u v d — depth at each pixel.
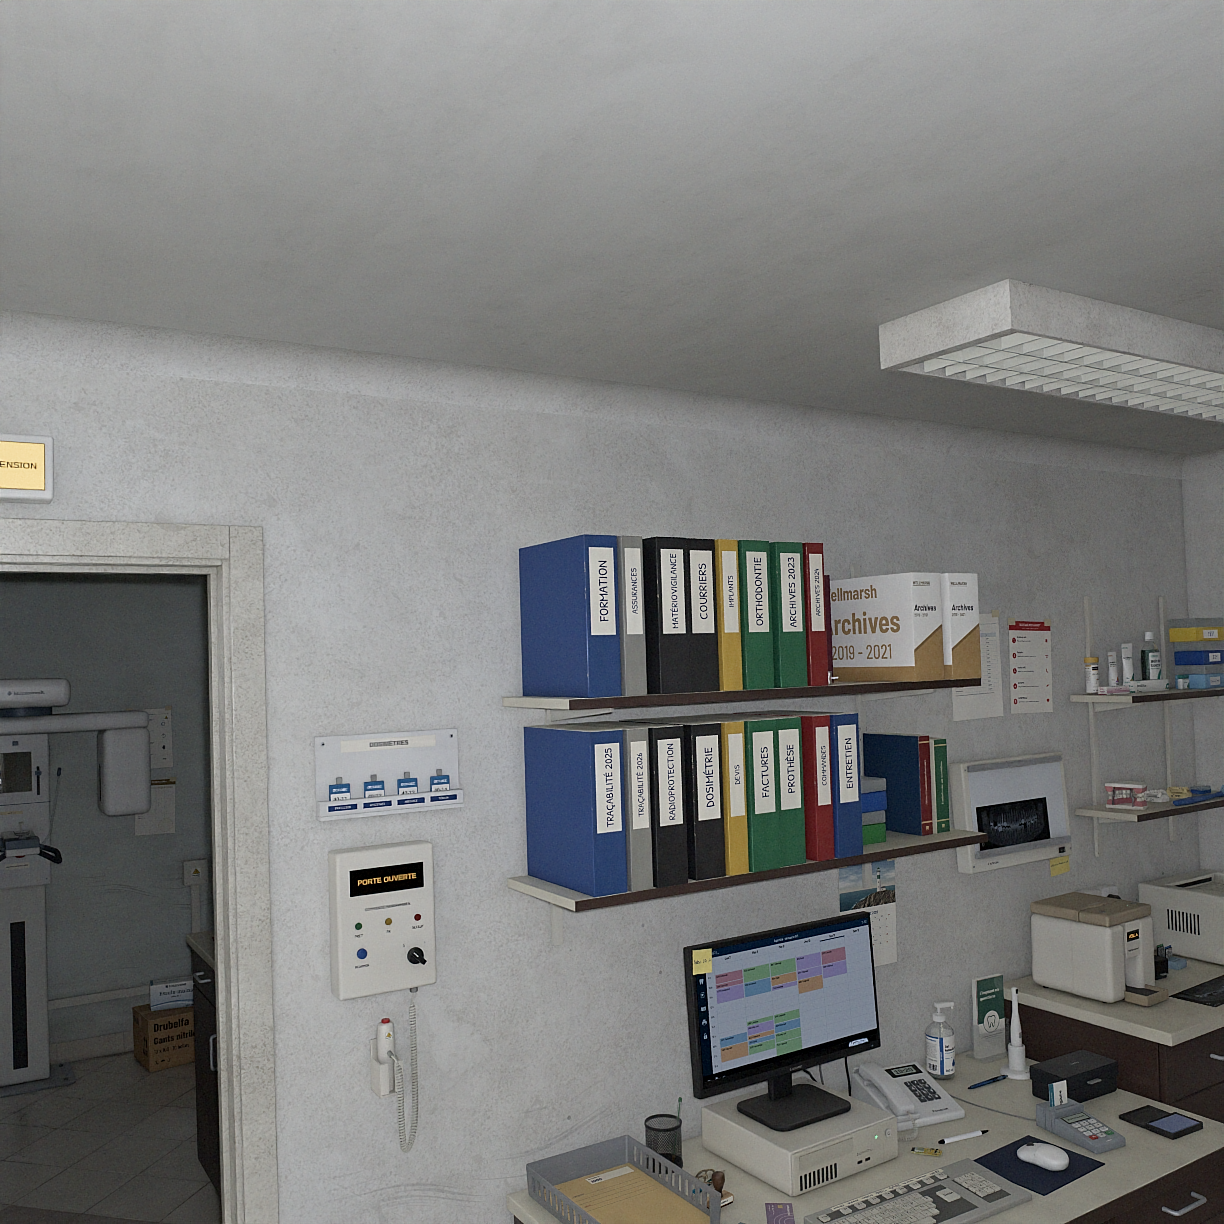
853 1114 2.443
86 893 5.362
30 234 1.543
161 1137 4.399
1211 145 1.373
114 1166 4.144
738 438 2.755
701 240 1.655
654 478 2.617
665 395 2.601
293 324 2.000
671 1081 2.559
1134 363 2.167
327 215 1.518
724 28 1.090
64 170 1.349
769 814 2.353
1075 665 3.407
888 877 2.946
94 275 1.714
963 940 3.089
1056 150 1.380
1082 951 2.973
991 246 1.711
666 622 2.239
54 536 1.927
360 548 2.233
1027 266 1.806
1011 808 3.120
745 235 1.640
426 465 2.316
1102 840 3.415
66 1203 3.854
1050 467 3.391
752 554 2.363
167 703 5.604
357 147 1.320
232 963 2.057
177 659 5.639
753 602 2.358
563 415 2.495
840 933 2.588
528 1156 2.359
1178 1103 2.721
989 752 3.182
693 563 2.291
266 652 2.124
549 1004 2.404
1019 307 1.872
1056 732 3.344
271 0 1.018
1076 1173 2.317
